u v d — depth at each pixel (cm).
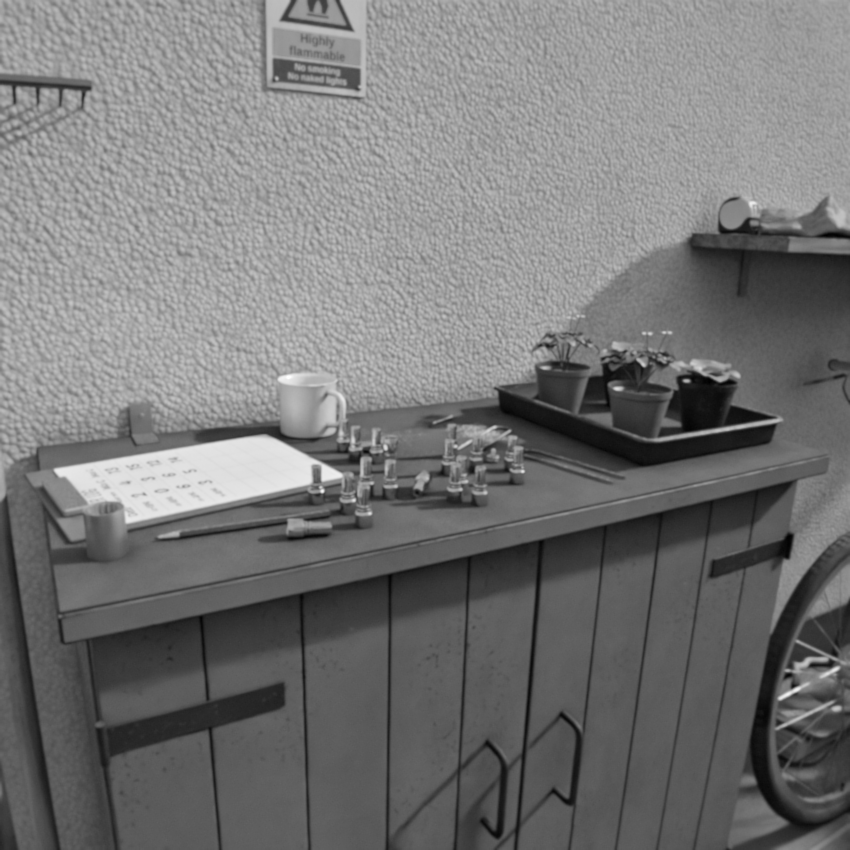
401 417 116.7
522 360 133.8
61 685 106.7
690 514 95.7
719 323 157.5
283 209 105.9
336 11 102.2
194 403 106.5
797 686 190.9
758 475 96.1
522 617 85.1
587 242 134.5
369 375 119.3
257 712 70.5
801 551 196.5
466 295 124.6
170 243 99.5
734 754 117.1
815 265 169.4
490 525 75.7
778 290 164.8
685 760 110.2
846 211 170.5
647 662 99.1
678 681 103.9
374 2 104.7
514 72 118.6
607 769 100.9
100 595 59.1
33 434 96.8
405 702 79.6
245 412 110.6
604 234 136.0
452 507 80.2
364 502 73.4
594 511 82.4
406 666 78.4
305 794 76.1
